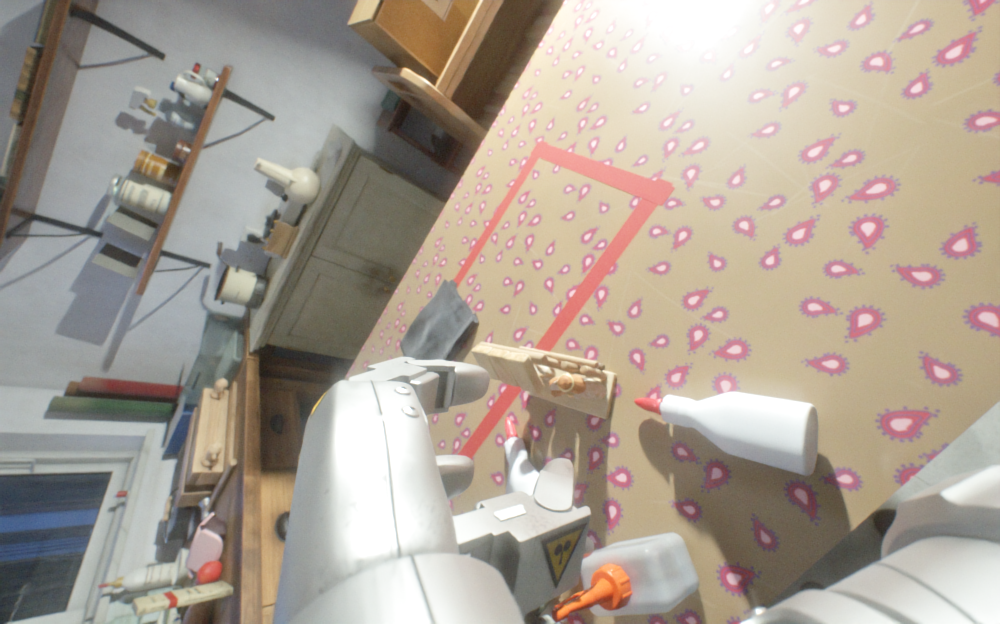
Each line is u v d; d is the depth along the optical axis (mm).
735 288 376
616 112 562
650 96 524
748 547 313
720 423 318
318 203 1421
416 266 874
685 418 349
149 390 1708
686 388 382
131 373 1773
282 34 1438
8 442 1444
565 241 560
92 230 1445
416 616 58
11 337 1488
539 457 484
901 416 273
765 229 372
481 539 106
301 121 1609
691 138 460
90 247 1470
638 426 405
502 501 125
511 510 120
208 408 1408
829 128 358
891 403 279
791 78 396
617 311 464
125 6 1214
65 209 1382
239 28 1371
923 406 267
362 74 1634
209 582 965
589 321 489
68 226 1405
